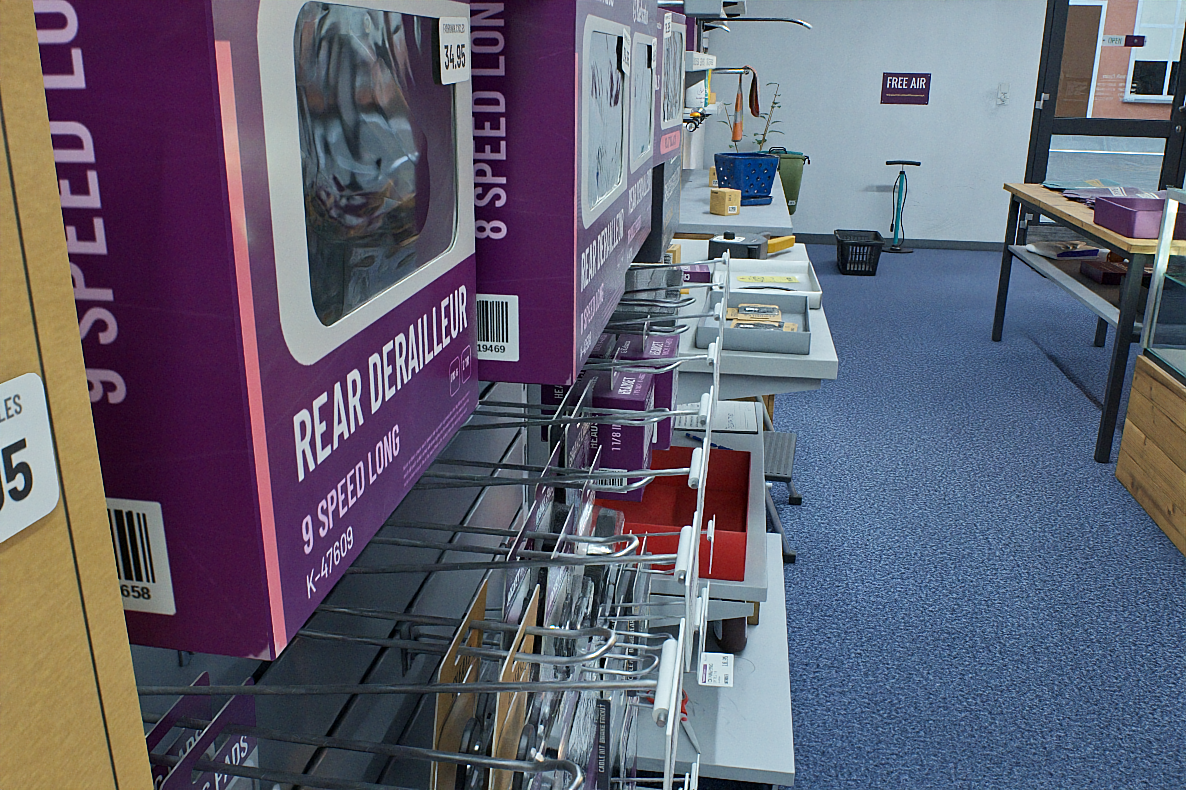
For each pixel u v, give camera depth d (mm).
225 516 162
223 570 166
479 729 458
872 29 7034
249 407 156
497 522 1094
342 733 669
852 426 3766
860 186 7381
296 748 595
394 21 268
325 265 267
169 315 153
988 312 5526
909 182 7316
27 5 100
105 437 161
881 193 7372
